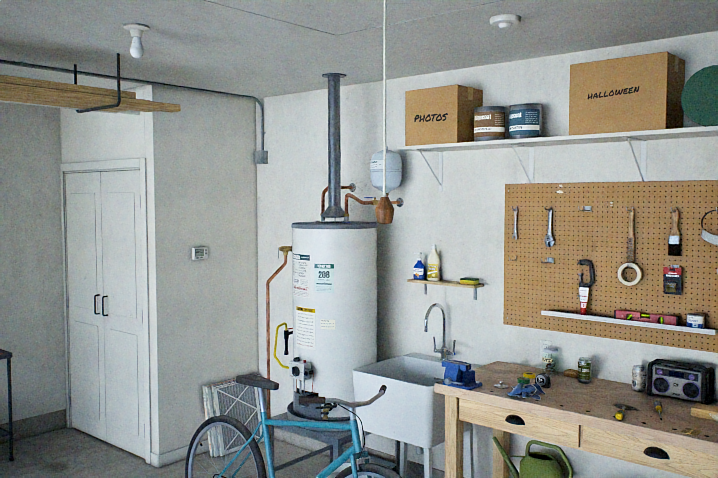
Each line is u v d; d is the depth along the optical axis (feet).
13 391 17.208
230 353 16.934
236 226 16.926
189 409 16.080
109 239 16.466
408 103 13.030
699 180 10.555
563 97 11.997
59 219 17.915
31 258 17.413
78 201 17.361
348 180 15.353
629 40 10.971
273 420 11.406
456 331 13.662
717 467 8.881
